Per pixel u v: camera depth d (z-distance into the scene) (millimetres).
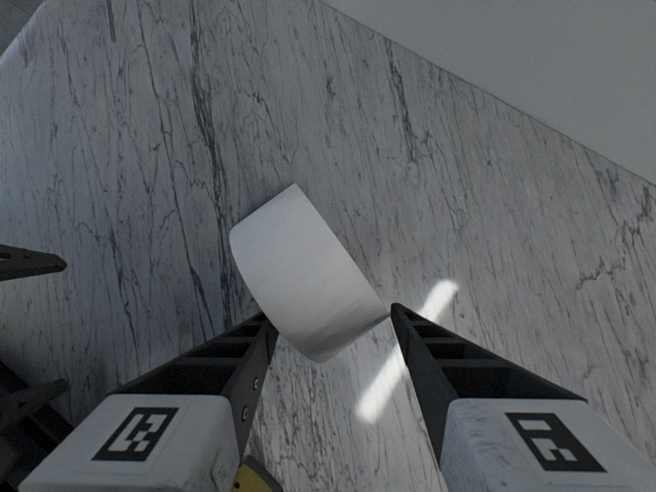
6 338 233
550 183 211
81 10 262
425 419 91
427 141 222
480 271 209
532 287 204
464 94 224
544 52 171
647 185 206
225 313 221
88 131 248
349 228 220
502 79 204
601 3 136
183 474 55
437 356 102
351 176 224
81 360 226
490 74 206
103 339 226
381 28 229
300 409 208
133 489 53
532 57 177
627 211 205
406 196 219
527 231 209
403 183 220
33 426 207
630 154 195
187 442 61
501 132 218
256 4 248
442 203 216
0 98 259
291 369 212
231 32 247
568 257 205
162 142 241
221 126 238
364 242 218
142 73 250
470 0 170
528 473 53
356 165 225
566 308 201
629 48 145
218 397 73
